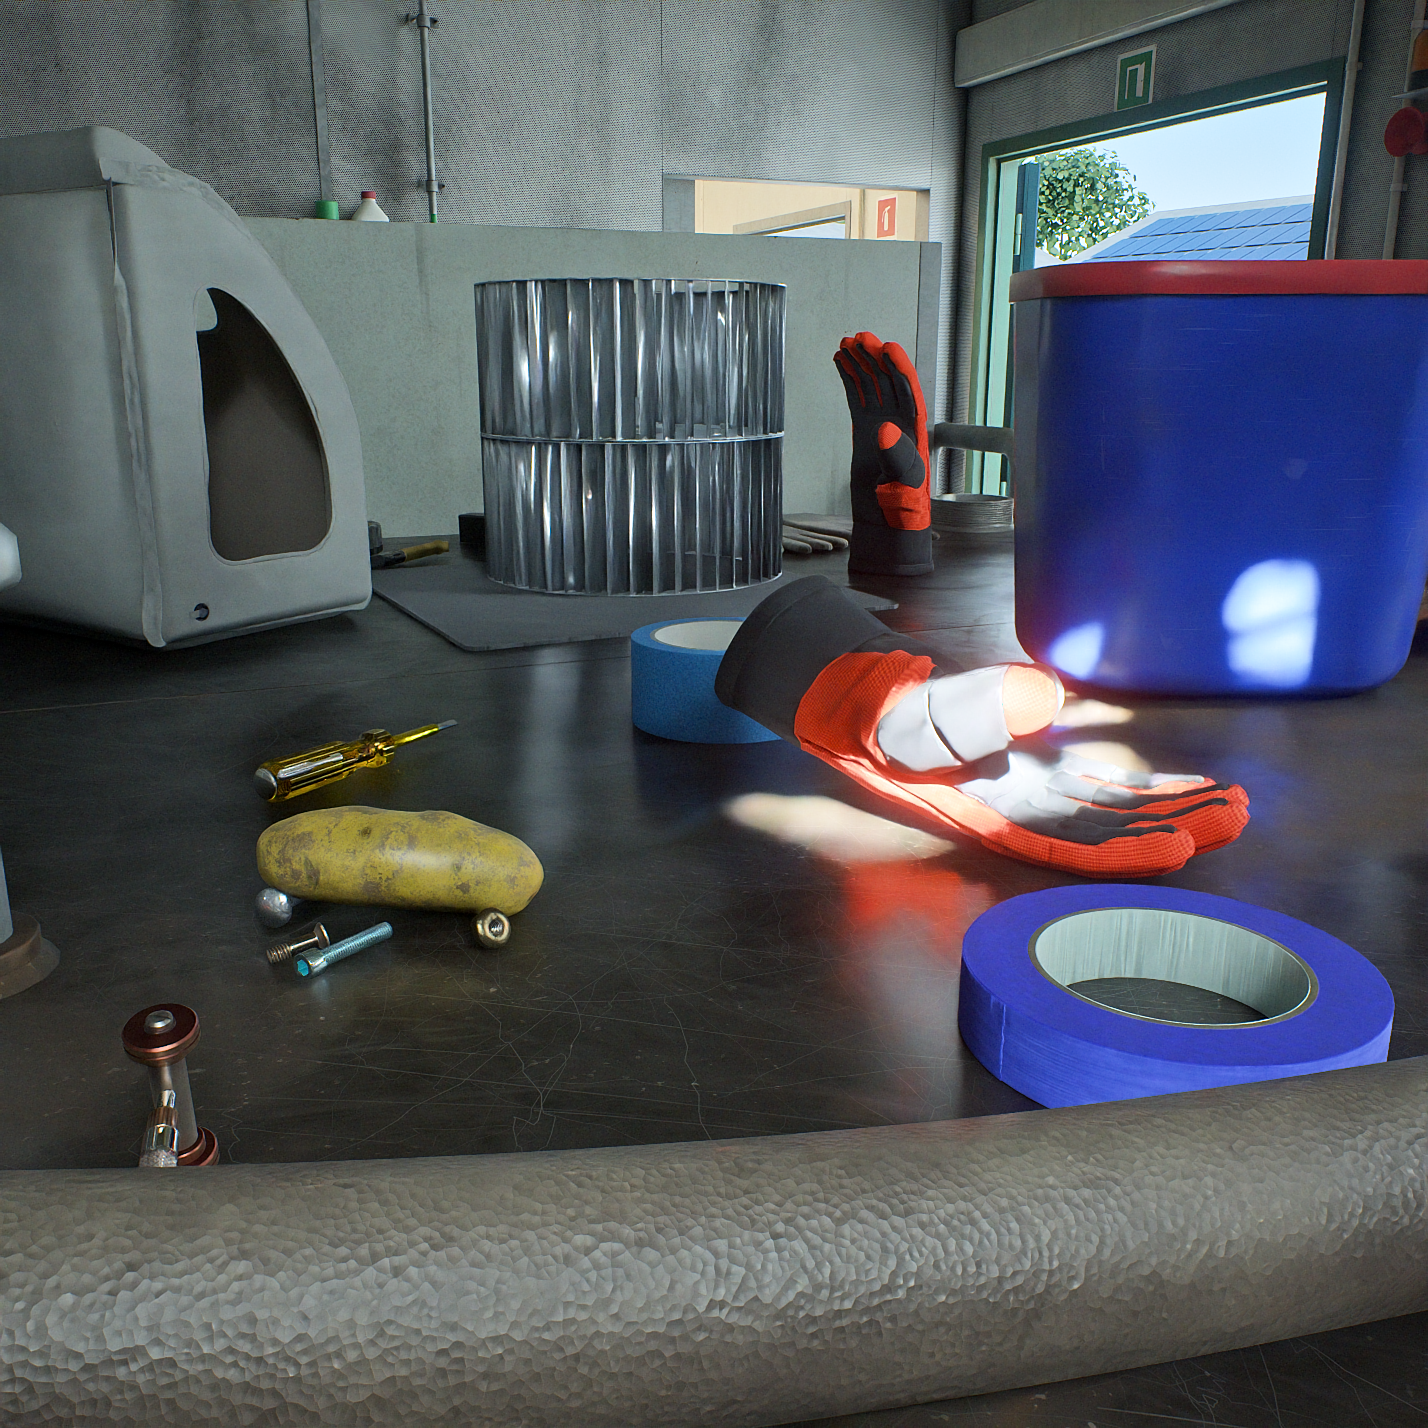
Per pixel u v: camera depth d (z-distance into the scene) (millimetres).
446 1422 200
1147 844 497
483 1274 205
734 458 1094
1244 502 733
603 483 1082
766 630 580
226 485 1069
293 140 3451
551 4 3611
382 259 1478
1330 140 2923
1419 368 712
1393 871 526
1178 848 491
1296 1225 240
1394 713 757
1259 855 543
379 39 3470
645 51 3737
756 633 581
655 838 561
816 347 1705
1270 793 620
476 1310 202
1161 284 696
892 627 994
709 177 3903
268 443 1030
